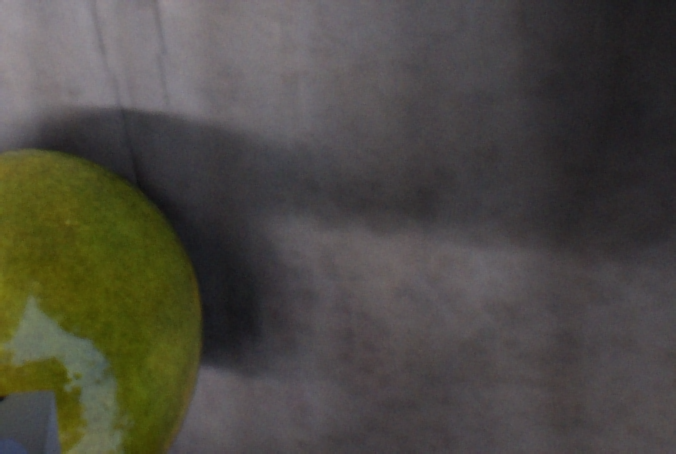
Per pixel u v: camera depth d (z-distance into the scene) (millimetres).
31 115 238
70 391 186
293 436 261
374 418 249
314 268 232
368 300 232
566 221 205
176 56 216
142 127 229
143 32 216
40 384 185
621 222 201
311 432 258
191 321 208
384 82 203
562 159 199
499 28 190
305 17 202
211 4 208
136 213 209
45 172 209
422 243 219
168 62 218
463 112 201
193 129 224
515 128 199
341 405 250
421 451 249
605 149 195
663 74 184
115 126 231
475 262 217
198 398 266
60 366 186
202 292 247
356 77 205
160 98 223
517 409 233
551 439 234
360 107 208
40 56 228
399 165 212
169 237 213
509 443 239
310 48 205
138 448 195
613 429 227
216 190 231
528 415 233
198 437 273
